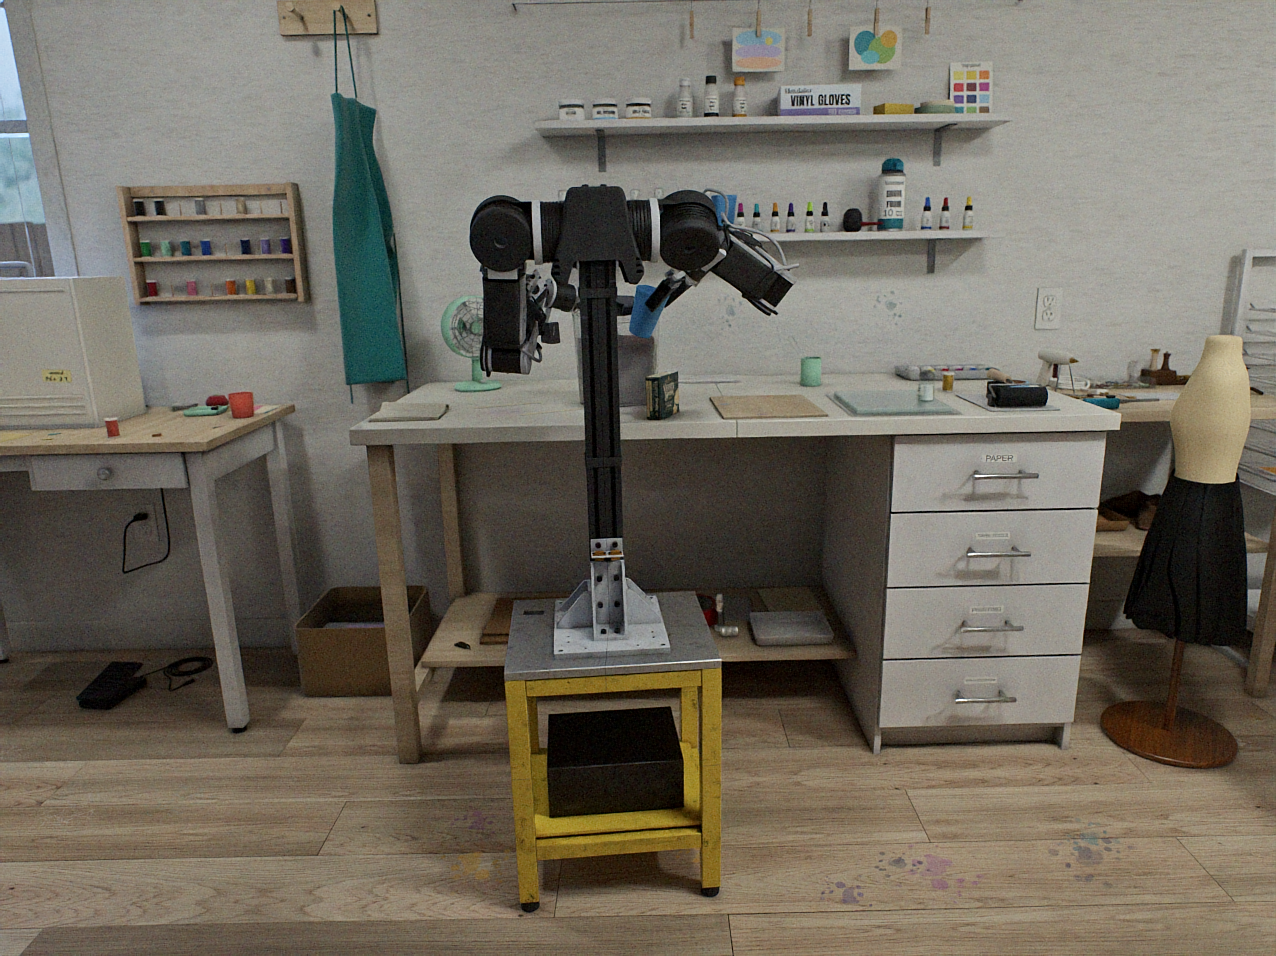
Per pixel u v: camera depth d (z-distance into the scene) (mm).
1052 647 1955
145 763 2061
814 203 2370
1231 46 2277
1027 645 1953
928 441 1835
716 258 1474
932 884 1614
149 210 2364
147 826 1829
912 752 2045
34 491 2560
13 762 2077
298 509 2578
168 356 2463
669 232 1411
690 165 2344
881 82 2294
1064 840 1726
